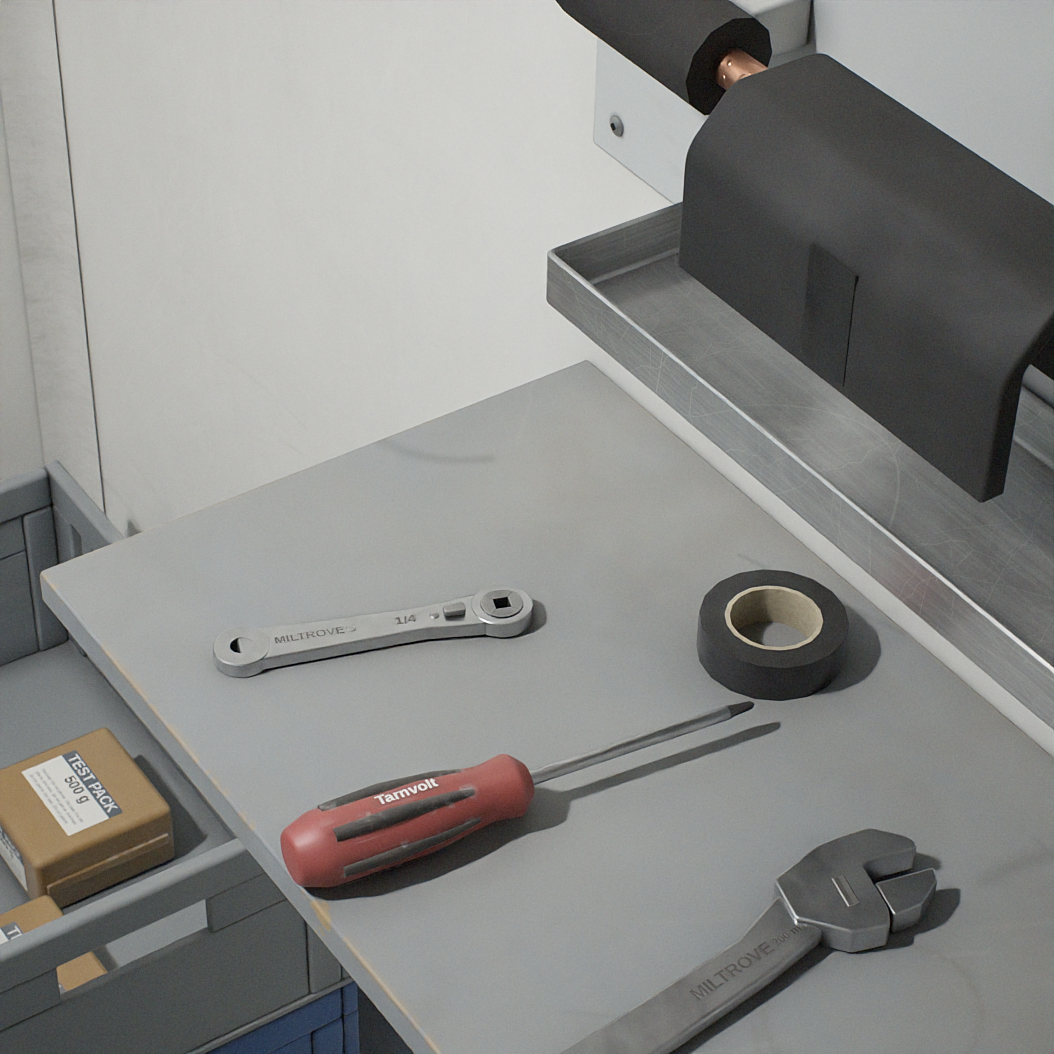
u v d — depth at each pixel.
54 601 1.193
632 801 1.093
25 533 1.900
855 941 1.027
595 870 1.063
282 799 1.090
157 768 1.879
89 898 1.783
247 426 1.737
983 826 1.086
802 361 0.955
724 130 0.961
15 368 1.948
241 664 1.141
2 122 1.826
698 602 1.189
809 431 1.042
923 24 1.008
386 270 1.488
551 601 1.188
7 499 1.871
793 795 1.097
